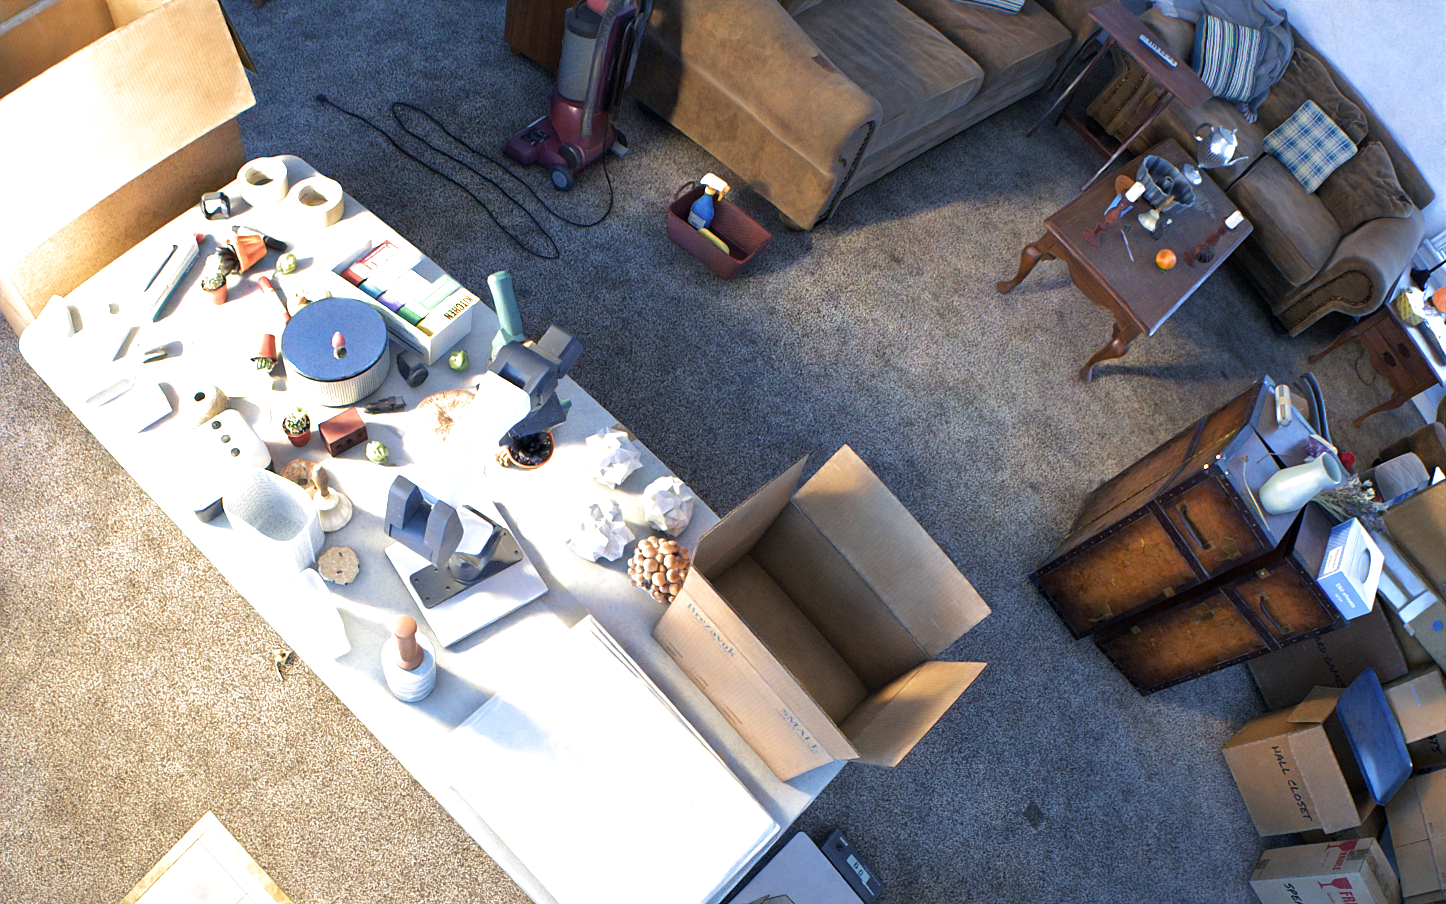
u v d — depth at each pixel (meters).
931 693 1.234
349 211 1.478
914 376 2.481
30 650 2.023
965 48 2.226
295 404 1.427
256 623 2.115
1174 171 2.262
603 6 1.714
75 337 1.332
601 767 1.410
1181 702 2.524
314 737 2.115
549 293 2.322
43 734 2.012
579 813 1.399
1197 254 2.261
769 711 1.330
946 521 2.435
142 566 2.090
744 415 2.368
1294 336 2.777
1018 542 2.473
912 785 2.332
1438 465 2.489
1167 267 2.229
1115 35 2.104
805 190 2.246
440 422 1.443
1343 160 2.250
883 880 2.293
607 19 1.715
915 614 1.288
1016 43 2.249
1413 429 3.020
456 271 2.285
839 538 1.292
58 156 1.105
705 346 2.376
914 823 2.329
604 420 1.506
